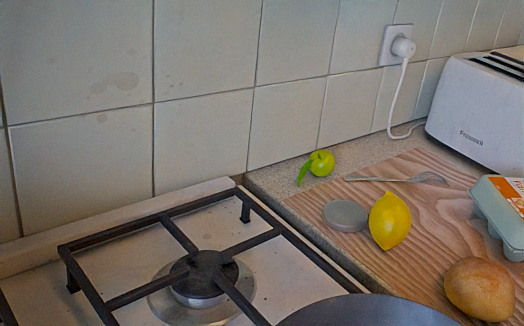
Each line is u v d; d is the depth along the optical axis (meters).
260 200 0.742
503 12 1.209
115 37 0.521
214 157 0.697
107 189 0.590
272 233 0.590
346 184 0.787
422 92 1.071
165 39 0.565
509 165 0.882
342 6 0.765
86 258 0.547
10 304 0.475
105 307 0.445
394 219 0.634
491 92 0.881
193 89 0.622
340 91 0.851
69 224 0.550
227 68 0.648
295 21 0.704
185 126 0.637
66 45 0.488
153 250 0.579
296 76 0.753
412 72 1.005
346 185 0.785
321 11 0.735
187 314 0.500
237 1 0.616
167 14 0.554
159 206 0.611
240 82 0.675
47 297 0.490
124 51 0.535
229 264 0.549
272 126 0.760
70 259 0.489
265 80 0.708
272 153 0.786
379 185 0.805
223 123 0.683
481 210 0.736
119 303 0.456
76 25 0.487
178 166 0.655
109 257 0.555
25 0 0.446
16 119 0.482
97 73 0.523
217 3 0.596
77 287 0.502
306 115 0.810
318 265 0.563
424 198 0.795
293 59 0.733
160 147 0.621
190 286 0.508
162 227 0.619
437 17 0.988
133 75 0.554
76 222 0.555
